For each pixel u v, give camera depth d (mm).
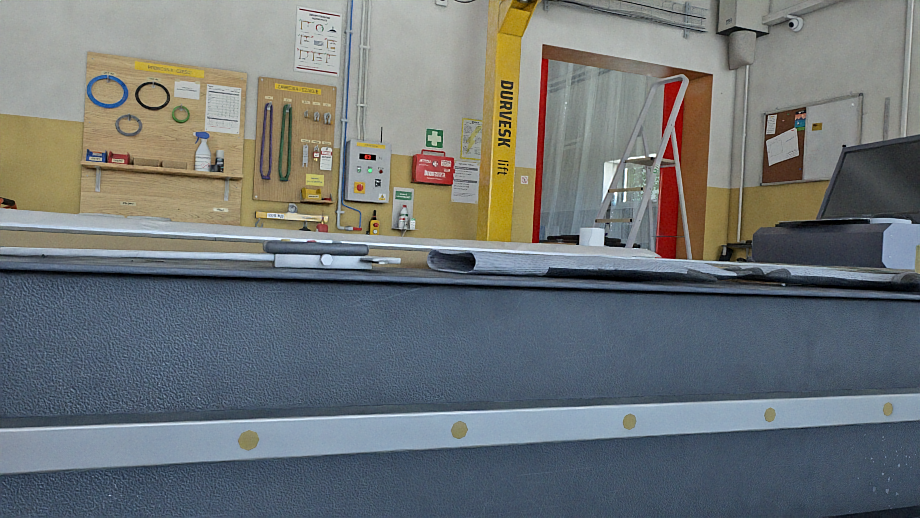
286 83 4816
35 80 4286
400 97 5134
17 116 4257
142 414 382
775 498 557
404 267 596
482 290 459
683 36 6040
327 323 422
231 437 382
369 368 433
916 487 616
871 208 2526
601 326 493
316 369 421
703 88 6273
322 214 4717
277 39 4804
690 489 526
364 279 409
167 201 4562
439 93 5244
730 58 5991
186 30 4591
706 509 532
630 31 5845
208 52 4644
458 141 5309
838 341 577
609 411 471
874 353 593
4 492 363
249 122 4751
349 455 429
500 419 442
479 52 5353
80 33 4368
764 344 548
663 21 5921
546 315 477
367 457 434
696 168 6310
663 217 6471
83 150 4377
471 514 460
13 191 4259
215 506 401
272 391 411
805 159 5532
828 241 2326
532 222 5557
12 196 4258
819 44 5474
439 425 427
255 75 4757
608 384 497
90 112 4386
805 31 5600
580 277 578
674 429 491
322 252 445
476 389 459
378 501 437
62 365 371
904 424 609
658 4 5940
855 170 2682
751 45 5885
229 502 404
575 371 486
